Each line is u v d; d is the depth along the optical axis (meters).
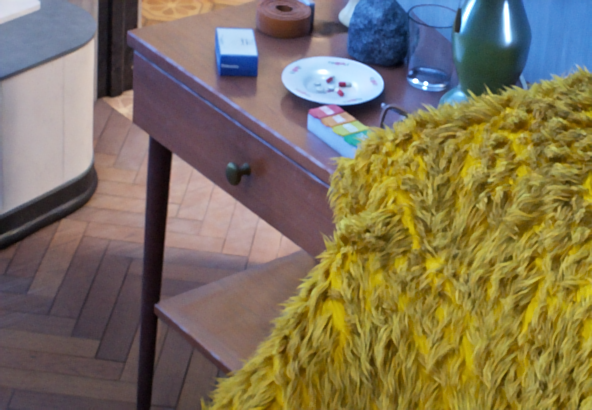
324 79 2.288
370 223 1.761
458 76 2.237
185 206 3.208
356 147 2.087
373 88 2.257
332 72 2.295
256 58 2.270
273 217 2.195
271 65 2.321
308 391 1.740
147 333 2.533
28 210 3.021
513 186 1.713
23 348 2.739
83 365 2.721
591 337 1.570
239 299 2.556
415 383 1.673
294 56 2.357
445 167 1.760
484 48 2.182
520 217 1.669
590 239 1.636
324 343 1.715
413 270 1.717
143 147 3.389
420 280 1.706
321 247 2.131
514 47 2.191
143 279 2.501
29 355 2.725
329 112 2.156
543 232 1.642
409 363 1.665
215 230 3.146
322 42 2.411
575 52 2.391
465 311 1.670
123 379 2.703
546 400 1.574
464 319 1.666
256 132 2.176
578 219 1.639
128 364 2.740
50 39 3.018
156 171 2.423
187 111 2.292
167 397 2.677
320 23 2.468
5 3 3.101
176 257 3.045
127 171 3.295
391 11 2.344
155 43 2.332
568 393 1.569
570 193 1.681
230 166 2.194
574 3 2.373
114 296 2.907
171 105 2.319
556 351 1.584
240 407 1.785
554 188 1.676
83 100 3.076
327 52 2.383
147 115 2.370
